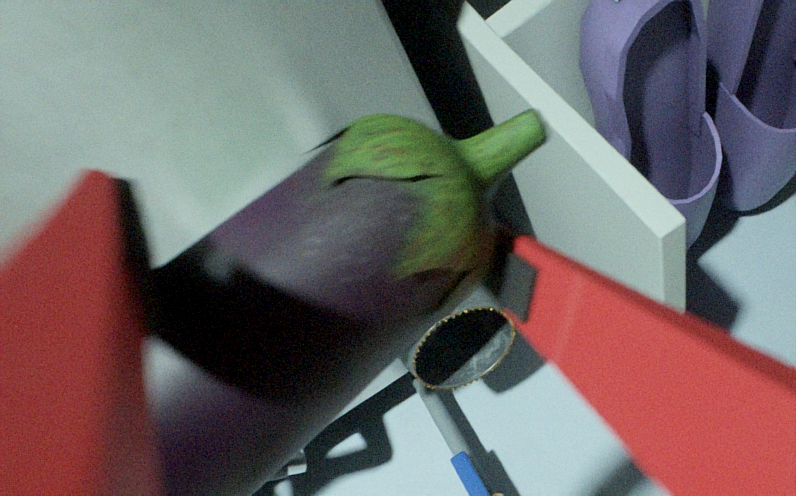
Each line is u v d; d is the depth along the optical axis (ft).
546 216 1.643
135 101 0.998
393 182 0.258
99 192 0.239
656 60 1.368
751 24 1.383
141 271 0.210
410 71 1.159
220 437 0.269
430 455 2.113
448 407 2.163
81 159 1.029
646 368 0.242
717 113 1.642
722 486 0.216
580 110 1.528
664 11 1.278
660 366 0.235
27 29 0.931
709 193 1.600
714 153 1.592
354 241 0.259
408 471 2.114
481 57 1.264
